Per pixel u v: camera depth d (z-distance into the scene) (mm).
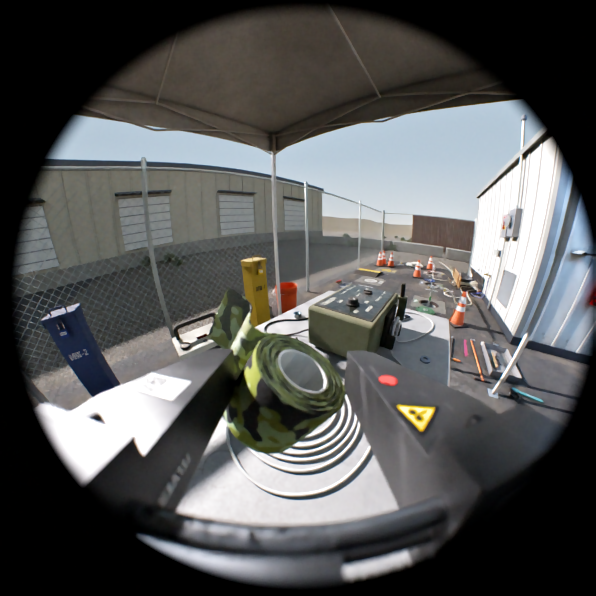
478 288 3209
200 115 970
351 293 587
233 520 138
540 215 1041
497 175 1976
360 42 495
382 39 461
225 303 126
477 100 534
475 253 3768
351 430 279
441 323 634
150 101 658
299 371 108
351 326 432
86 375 583
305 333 625
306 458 233
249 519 142
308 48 579
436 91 642
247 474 201
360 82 778
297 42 549
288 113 1223
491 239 2564
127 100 564
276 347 95
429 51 460
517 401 779
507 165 1572
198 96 805
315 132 1296
